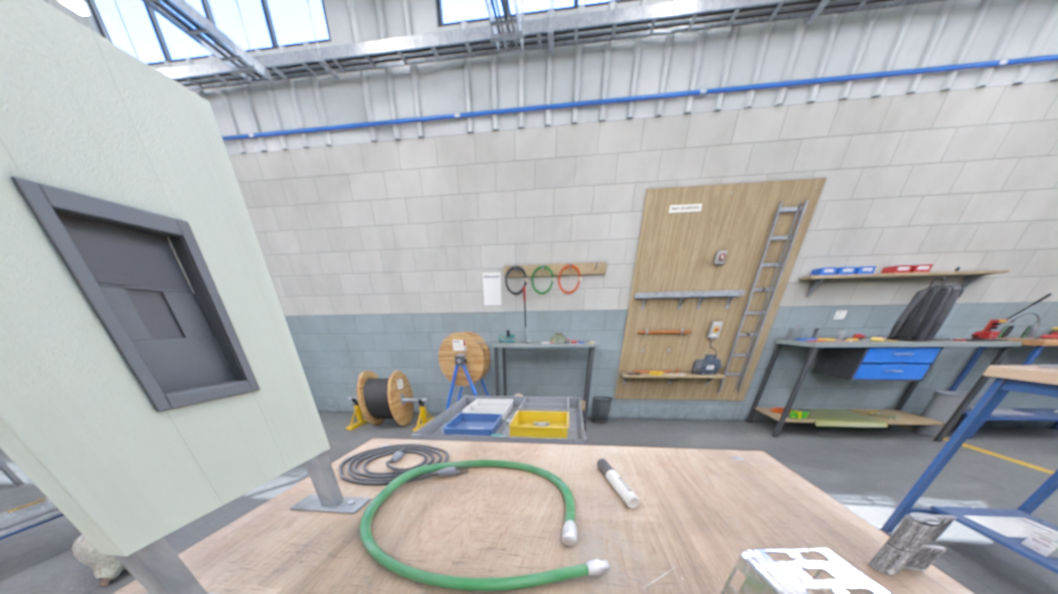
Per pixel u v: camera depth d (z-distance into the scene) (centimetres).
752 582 15.1
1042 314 322.7
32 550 191.5
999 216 291.3
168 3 218.9
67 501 18.6
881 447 325.3
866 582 13.8
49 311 17.0
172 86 21.4
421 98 299.6
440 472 47.7
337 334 424.8
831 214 304.7
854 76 258.1
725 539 34.0
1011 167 275.3
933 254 310.1
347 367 447.0
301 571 30.4
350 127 313.5
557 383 421.1
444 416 103.0
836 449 321.9
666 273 343.6
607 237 335.4
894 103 265.5
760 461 52.5
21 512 184.4
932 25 243.8
